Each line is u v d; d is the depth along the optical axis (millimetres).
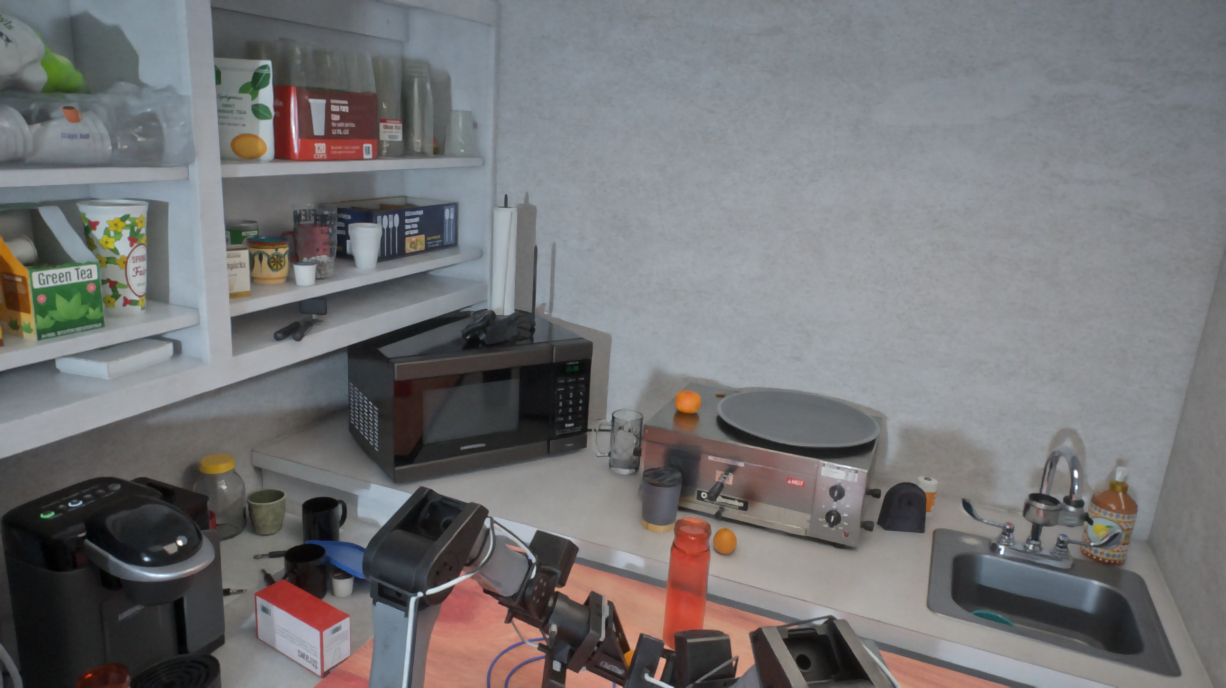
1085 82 1730
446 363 1879
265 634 1527
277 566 1787
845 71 1911
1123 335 1802
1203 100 1658
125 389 1369
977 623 1502
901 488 1828
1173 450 1795
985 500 1994
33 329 1267
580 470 2058
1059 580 1706
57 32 1475
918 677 1401
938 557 1732
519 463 2078
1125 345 1805
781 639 730
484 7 2156
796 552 1721
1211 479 1542
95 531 1242
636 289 2242
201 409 1905
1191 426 1705
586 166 2222
